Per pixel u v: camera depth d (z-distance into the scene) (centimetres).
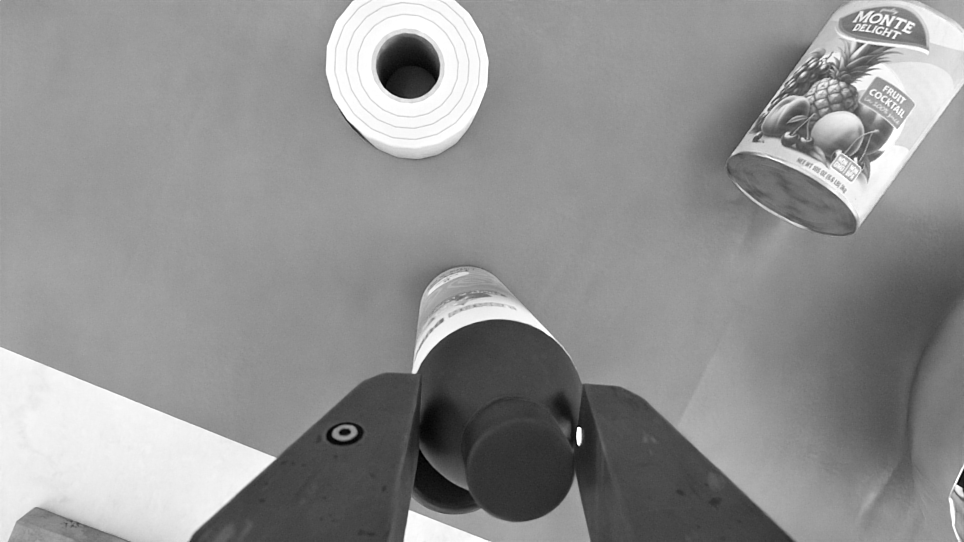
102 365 31.9
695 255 34.7
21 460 32.1
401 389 14.5
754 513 11.2
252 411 33.0
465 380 15.0
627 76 33.1
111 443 32.5
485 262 33.5
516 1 32.0
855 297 36.2
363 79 25.9
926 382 30.6
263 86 31.1
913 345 37.0
